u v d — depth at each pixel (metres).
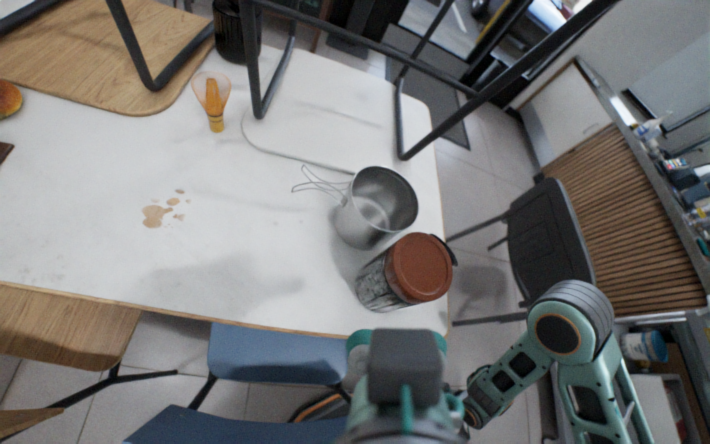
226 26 0.450
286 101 0.531
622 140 1.623
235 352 0.565
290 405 0.925
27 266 0.266
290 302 0.391
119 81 0.400
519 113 2.747
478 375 0.463
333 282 0.430
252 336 0.595
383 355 0.100
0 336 0.394
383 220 0.516
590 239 1.743
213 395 0.840
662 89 2.218
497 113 2.668
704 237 1.281
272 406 0.900
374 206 0.521
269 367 0.581
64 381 0.677
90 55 0.396
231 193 0.420
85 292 0.284
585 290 0.292
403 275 0.317
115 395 0.721
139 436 0.237
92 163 0.344
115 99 0.385
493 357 1.371
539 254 0.867
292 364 0.604
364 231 0.402
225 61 0.530
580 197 1.877
